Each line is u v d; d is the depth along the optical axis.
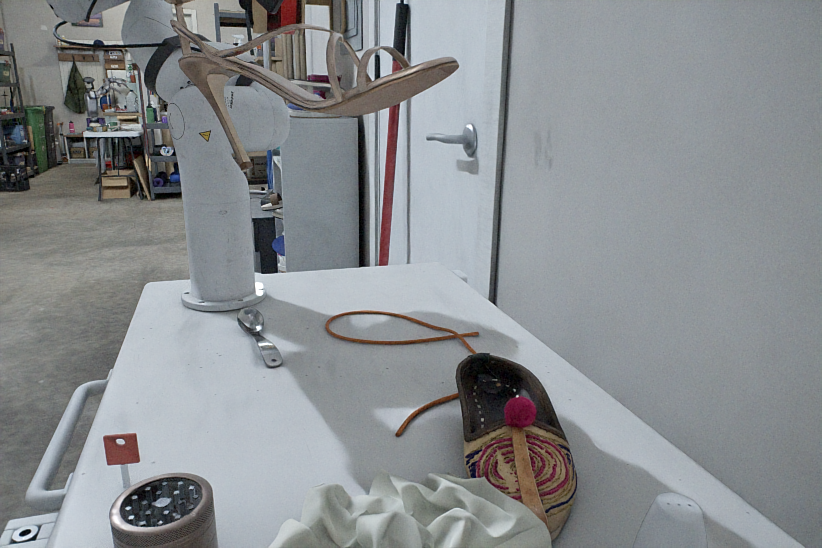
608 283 0.802
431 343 0.769
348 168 2.133
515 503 0.432
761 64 0.552
